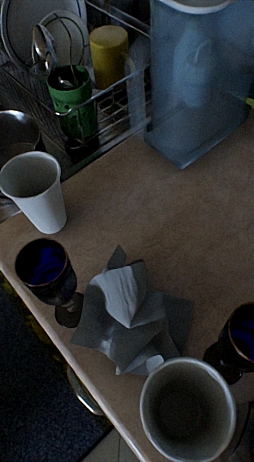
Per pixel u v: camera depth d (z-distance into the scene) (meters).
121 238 0.495
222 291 0.445
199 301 0.439
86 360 0.408
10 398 1.207
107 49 0.629
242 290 0.444
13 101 0.739
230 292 0.443
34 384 1.227
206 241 0.485
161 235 0.494
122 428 0.370
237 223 0.498
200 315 0.430
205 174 0.549
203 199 0.523
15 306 1.386
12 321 1.354
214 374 0.293
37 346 1.298
